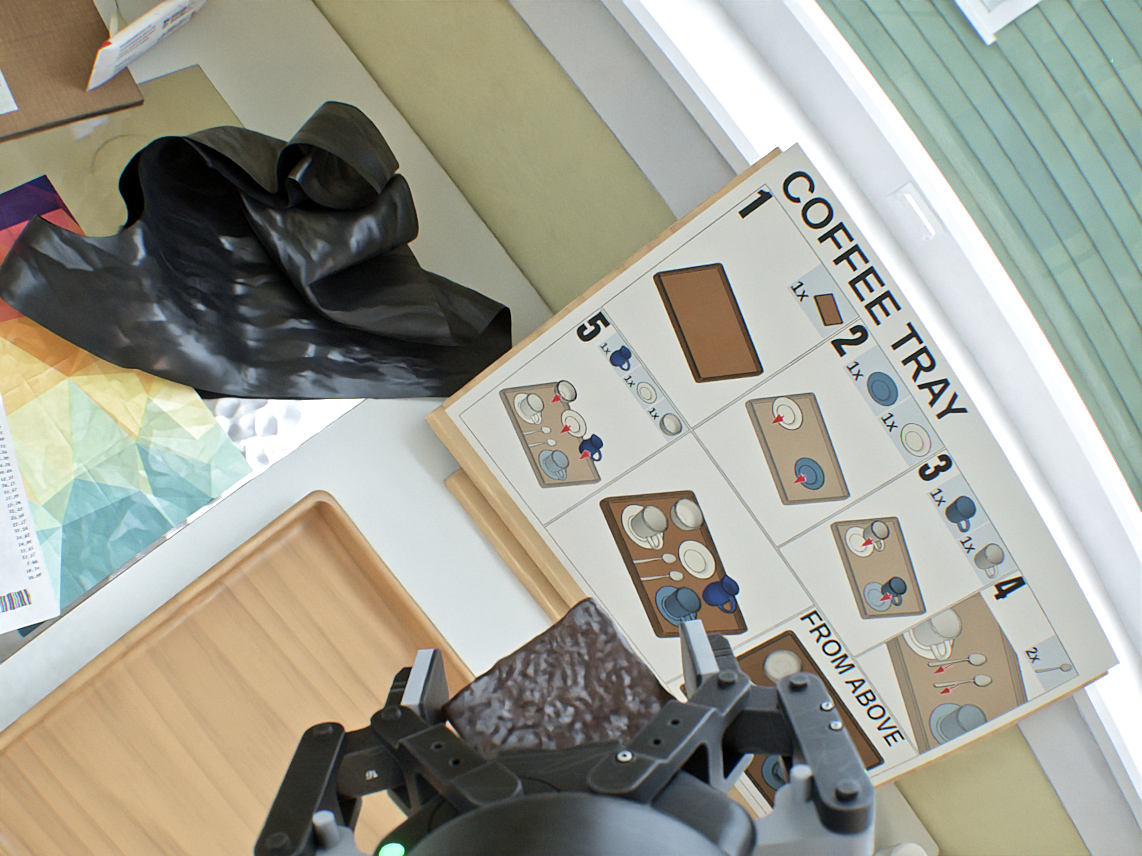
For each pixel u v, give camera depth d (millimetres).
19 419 472
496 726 251
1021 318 582
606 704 250
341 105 602
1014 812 726
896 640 574
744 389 553
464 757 198
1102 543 612
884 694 589
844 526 561
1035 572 529
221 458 538
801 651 598
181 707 465
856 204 584
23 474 463
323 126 585
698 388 561
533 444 609
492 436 617
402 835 180
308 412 585
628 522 606
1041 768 682
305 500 530
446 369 655
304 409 584
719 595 603
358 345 623
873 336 517
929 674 574
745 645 610
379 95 723
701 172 587
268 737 487
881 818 765
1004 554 533
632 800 175
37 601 445
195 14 630
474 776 186
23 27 545
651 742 195
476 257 720
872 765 610
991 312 583
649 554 609
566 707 251
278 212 585
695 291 542
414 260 656
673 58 524
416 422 631
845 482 551
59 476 475
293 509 523
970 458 521
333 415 595
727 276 533
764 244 520
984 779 730
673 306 549
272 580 523
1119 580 616
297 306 600
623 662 257
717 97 527
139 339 500
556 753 206
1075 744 629
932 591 555
